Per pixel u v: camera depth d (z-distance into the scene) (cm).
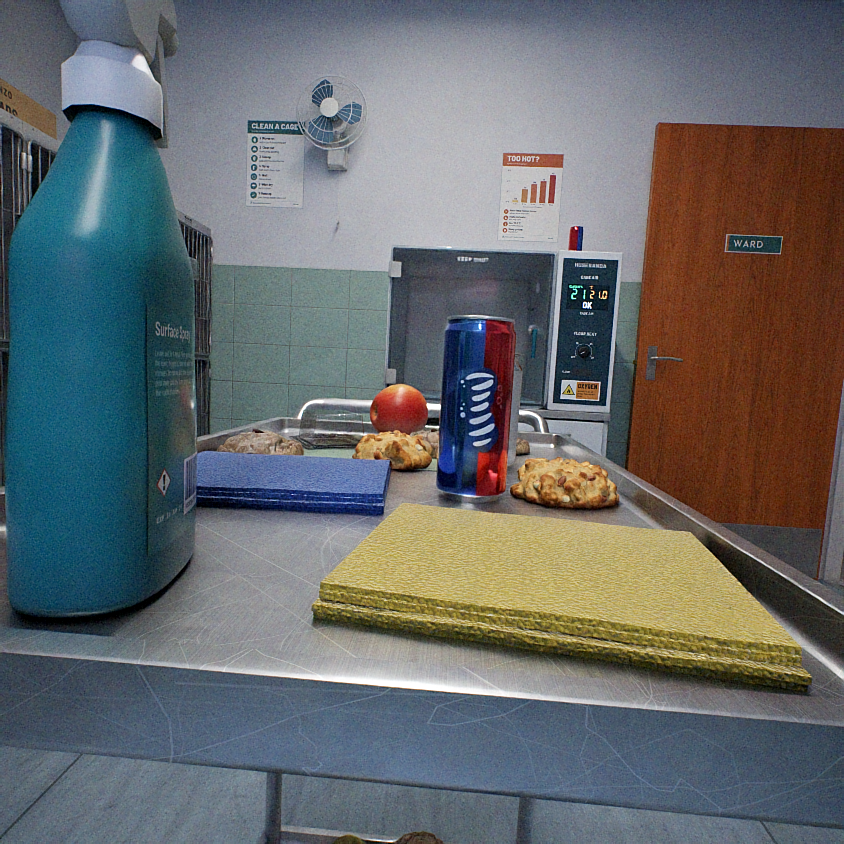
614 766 14.4
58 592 20.5
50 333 19.9
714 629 20.4
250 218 280.7
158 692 15.0
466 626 21.0
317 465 48.4
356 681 14.7
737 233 251.2
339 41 269.9
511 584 23.6
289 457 51.8
